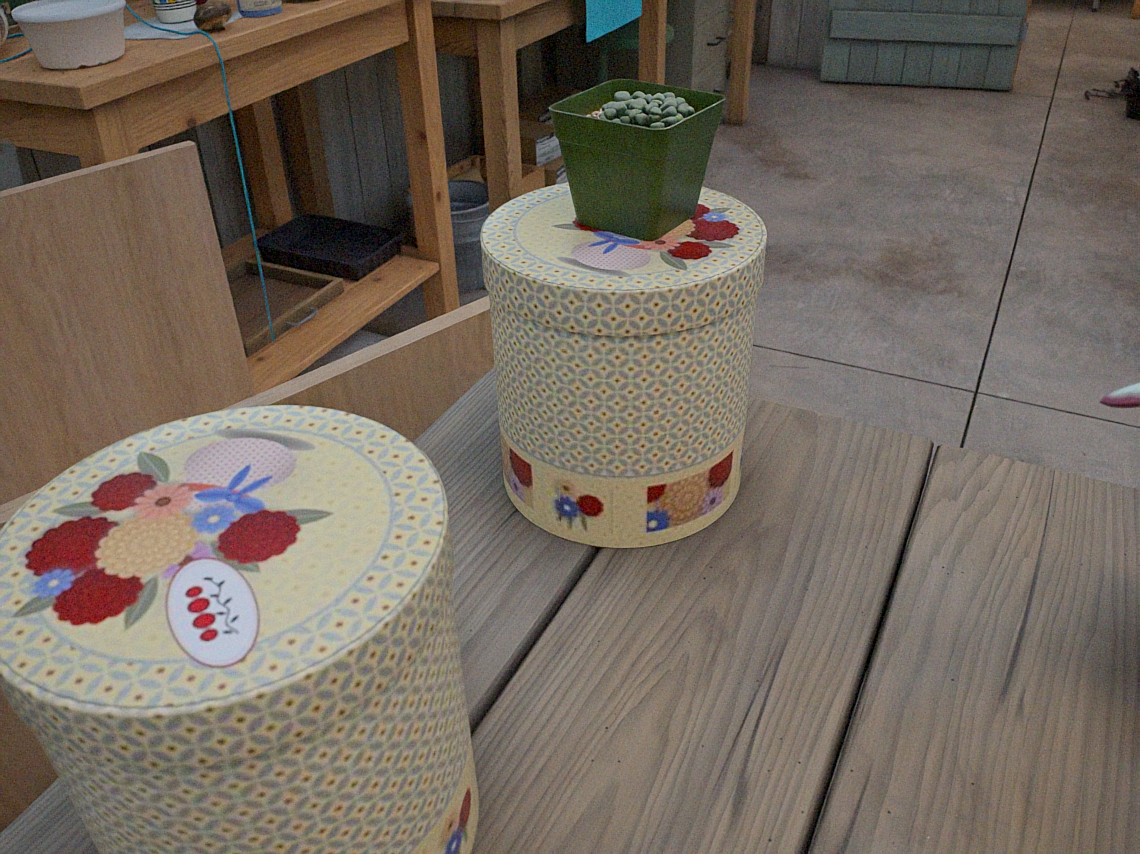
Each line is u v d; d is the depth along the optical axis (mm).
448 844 339
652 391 453
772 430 591
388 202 2954
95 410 1188
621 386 450
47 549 288
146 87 1368
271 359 1875
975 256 2740
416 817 312
